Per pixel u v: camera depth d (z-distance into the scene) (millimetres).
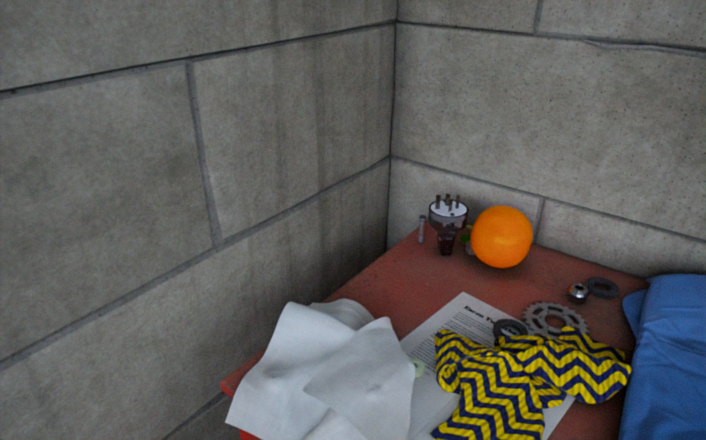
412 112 743
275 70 533
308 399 431
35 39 338
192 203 495
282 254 641
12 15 323
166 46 420
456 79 678
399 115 760
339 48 610
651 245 602
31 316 396
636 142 568
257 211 578
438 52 678
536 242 700
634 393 429
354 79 655
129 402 506
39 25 337
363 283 608
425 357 495
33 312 396
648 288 601
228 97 491
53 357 421
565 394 450
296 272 679
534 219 688
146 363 509
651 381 438
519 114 642
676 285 531
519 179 678
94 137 393
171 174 464
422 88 716
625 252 625
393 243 874
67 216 395
